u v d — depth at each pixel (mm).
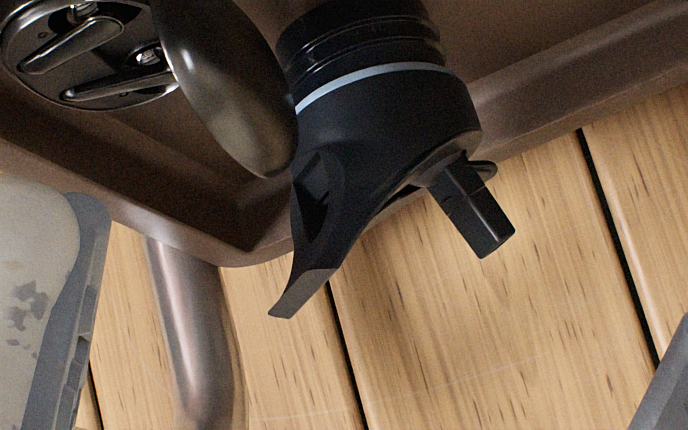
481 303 561
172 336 528
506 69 503
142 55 390
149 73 390
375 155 413
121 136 476
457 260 569
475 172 444
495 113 507
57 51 370
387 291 578
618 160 551
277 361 591
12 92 430
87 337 101
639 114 552
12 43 365
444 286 569
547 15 477
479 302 561
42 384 84
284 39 445
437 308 568
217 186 527
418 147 414
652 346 535
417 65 428
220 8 354
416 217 580
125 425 614
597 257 546
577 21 485
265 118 356
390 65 425
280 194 534
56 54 371
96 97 395
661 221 539
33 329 87
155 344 616
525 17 474
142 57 390
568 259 550
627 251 543
